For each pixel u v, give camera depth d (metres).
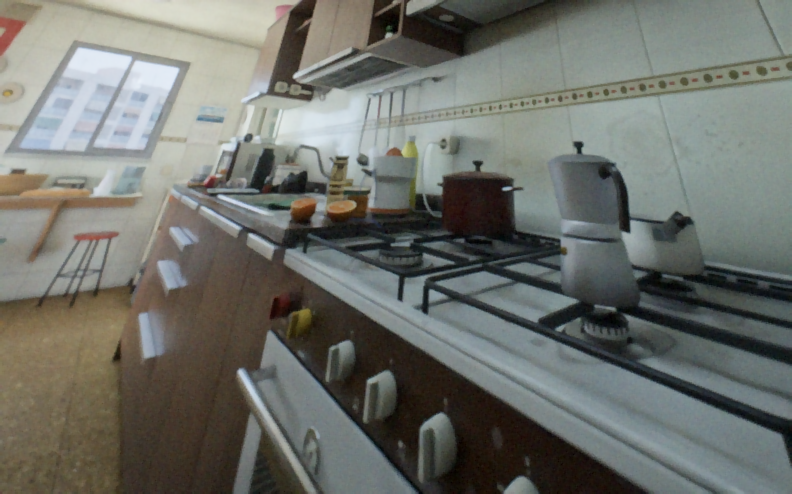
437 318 0.447
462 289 0.540
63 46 3.235
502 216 0.817
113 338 2.109
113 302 2.640
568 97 0.990
